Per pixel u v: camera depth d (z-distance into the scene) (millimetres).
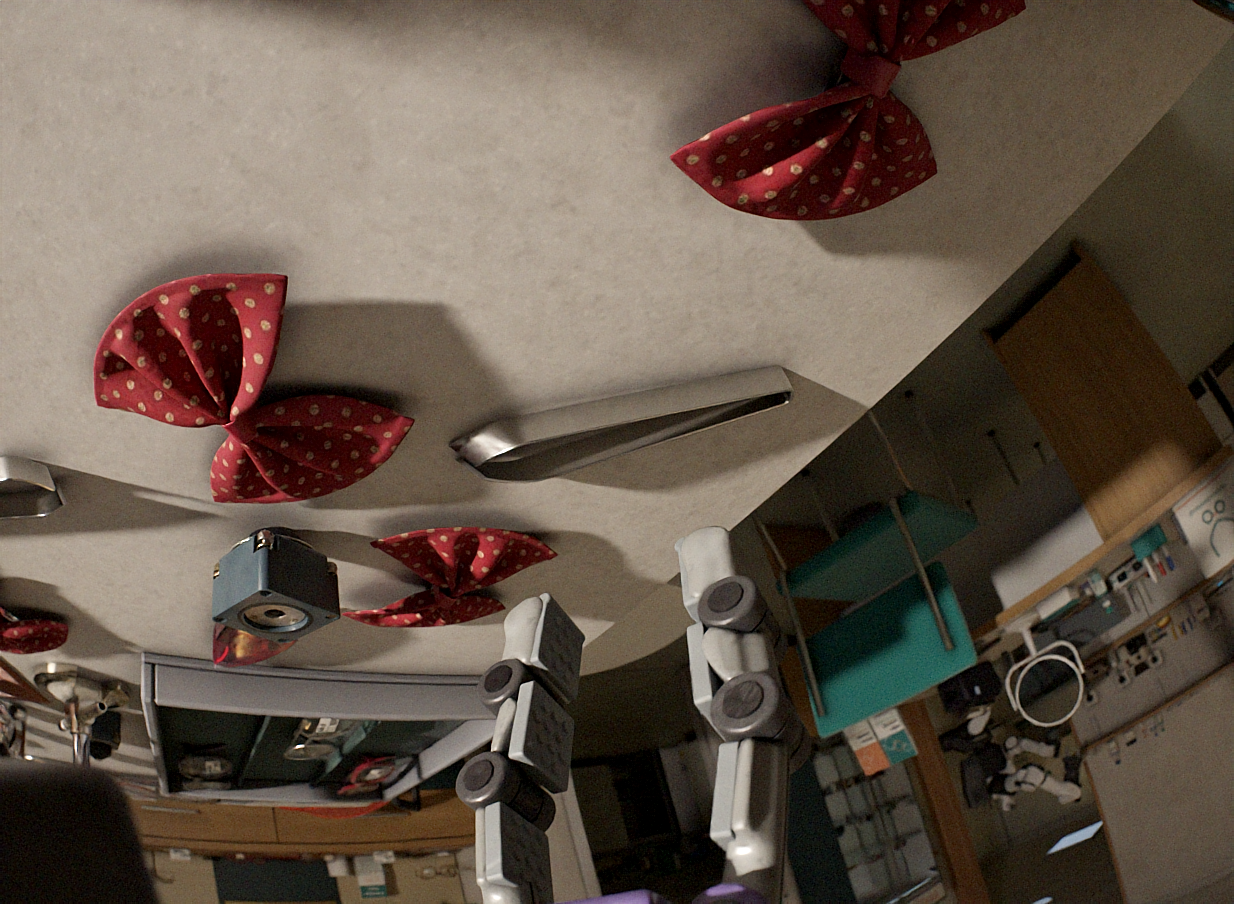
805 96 152
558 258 180
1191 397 1223
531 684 142
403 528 269
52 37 82
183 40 99
